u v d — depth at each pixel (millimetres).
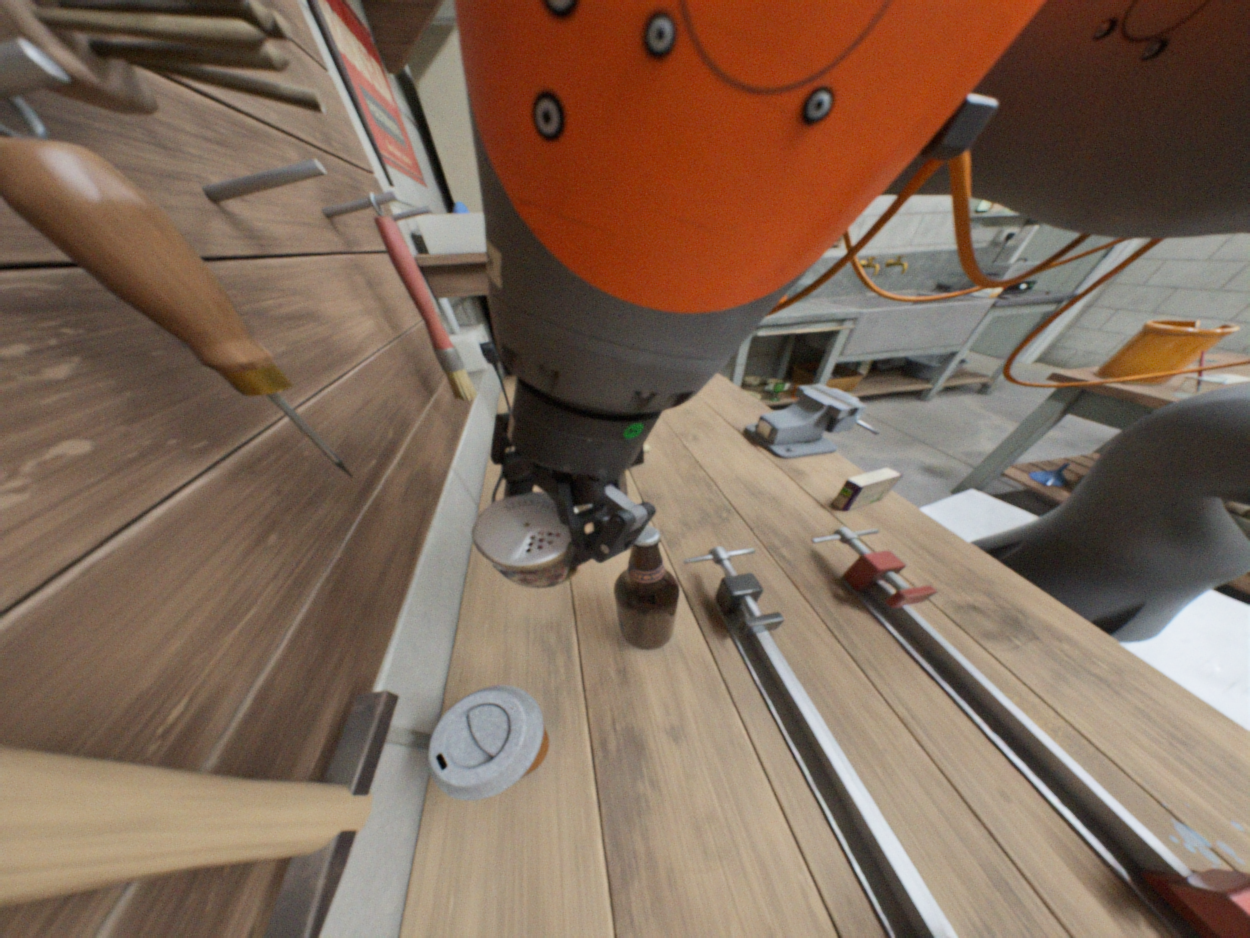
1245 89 89
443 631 394
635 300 100
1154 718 318
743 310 112
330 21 459
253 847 102
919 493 1792
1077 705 329
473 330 732
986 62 71
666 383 131
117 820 75
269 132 257
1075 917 230
